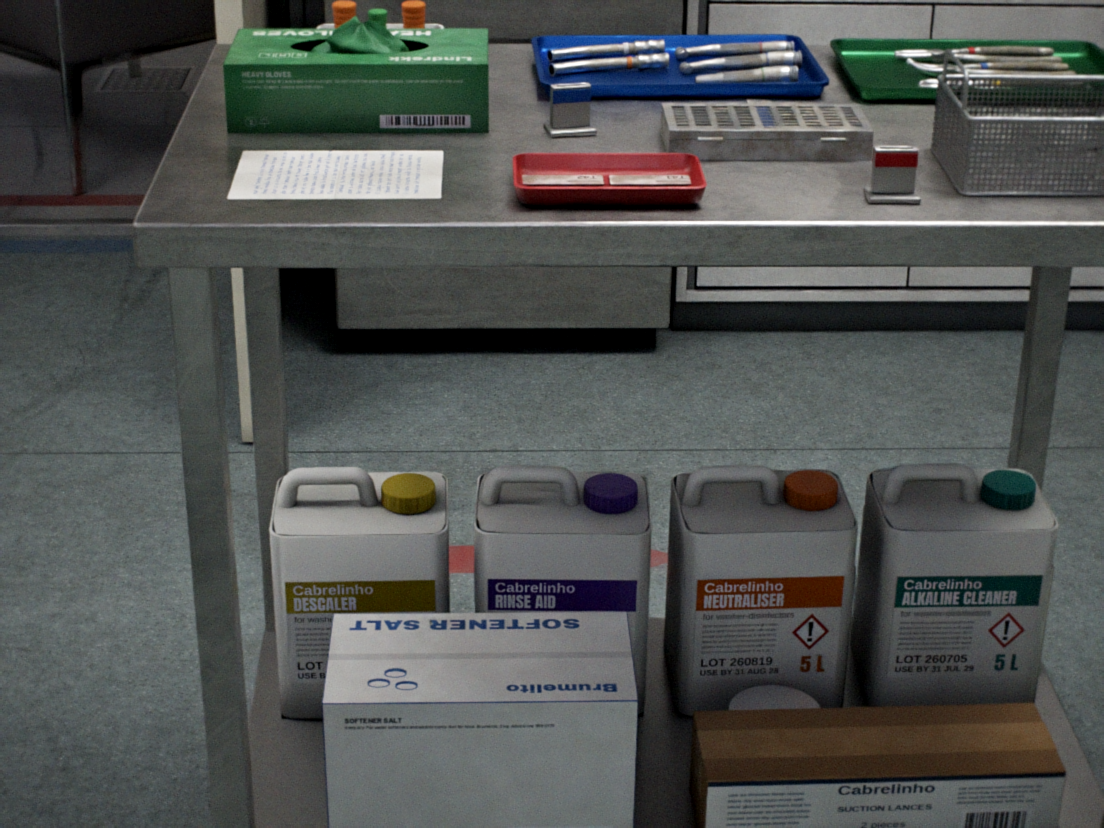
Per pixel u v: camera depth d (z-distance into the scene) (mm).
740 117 1744
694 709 2155
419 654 1906
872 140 1718
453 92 1765
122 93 4958
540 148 1745
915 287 3578
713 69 1965
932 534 2070
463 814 1891
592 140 1767
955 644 2132
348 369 3456
